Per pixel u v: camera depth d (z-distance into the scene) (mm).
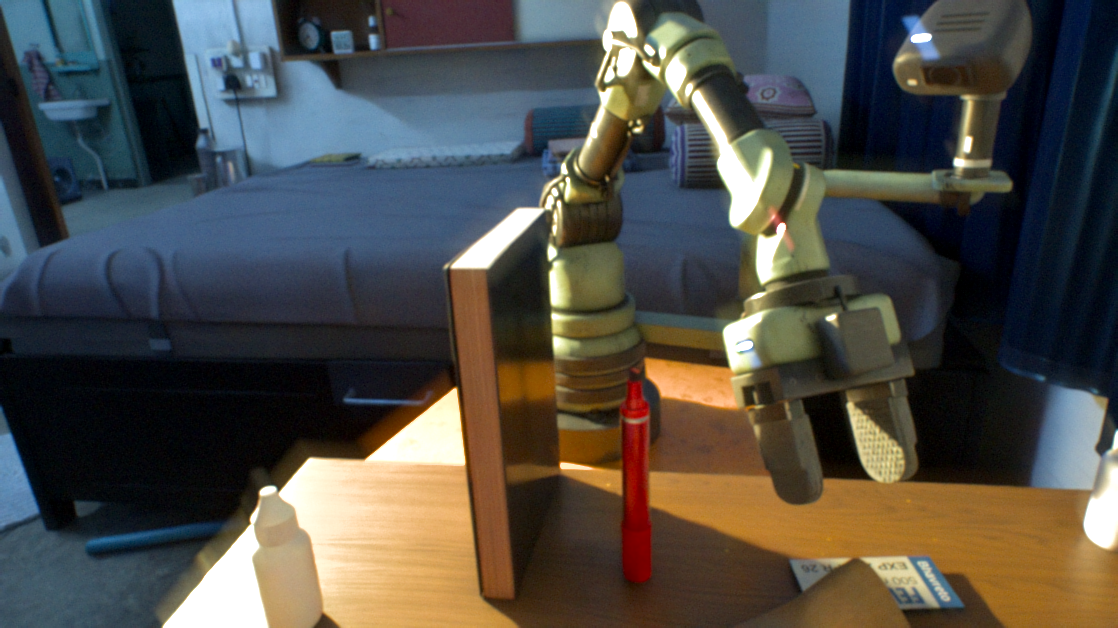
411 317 1428
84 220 5518
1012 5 549
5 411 1674
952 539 473
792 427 418
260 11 2737
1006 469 1450
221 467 1637
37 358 1607
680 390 1002
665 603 432
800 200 445
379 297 1426
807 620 343
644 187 1900
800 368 419
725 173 481
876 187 687
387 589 457
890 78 1799
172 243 1587
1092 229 973
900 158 1656
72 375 1608
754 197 451
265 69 2784
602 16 2390
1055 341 1041
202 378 1556
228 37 2792
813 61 2504
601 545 486
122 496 1716
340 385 1501
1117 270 966
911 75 593
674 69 523
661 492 539
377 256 1433
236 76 2796
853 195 704
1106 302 986
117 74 6538
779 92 1921
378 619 433
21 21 6437
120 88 6582
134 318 1531
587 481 557
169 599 1539
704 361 1373
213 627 434
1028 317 1063
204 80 2868
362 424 1534
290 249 1484
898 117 1822
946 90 586
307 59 2574
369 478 578
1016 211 1206
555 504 532
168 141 8619
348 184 2202
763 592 437
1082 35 925
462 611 435
